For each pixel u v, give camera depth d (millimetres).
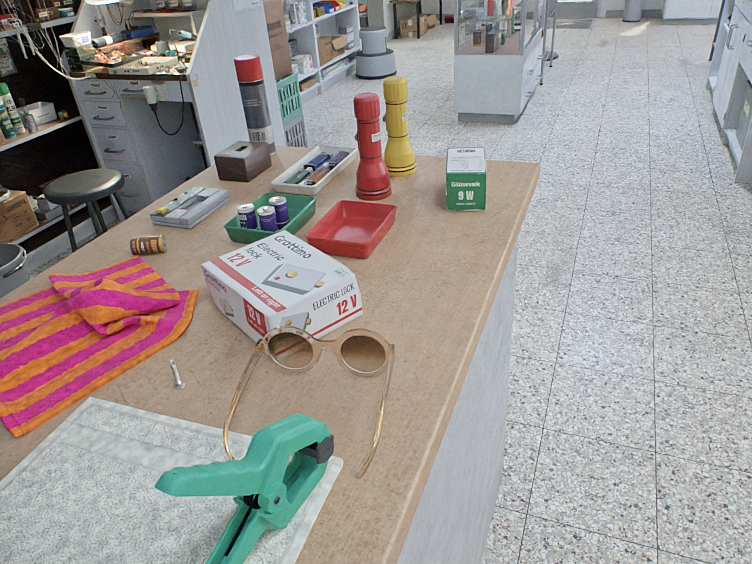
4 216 2529
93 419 581
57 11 2634
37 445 562
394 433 543
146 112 2832
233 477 389
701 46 5606
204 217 971
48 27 2835
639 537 1372
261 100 1154
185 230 943
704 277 2271
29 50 2760
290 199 964
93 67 2694
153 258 870
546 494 1489
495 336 1049
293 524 463
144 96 2624
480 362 926
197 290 775
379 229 836
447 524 844
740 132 3143
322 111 4617
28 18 2569
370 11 6691
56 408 599
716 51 4239
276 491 425
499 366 1164
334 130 4180
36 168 2878
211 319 723
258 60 1122
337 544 451
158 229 954
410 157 1064
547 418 1708
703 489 1470
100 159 2918
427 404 572
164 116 2950
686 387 1775
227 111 2726
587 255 2472
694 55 5321
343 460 520
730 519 1395
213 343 681
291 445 439
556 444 1624
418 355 636
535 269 2407
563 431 1662
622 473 1527
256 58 1116
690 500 1446
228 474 384
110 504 492
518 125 3988
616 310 2130
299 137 3736
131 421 575
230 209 1001
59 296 788
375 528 460
